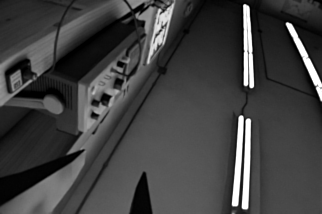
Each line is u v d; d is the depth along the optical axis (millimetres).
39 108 486
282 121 3014
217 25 5262
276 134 2786
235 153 2344
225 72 3663
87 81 419
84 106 441
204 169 2186
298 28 6984
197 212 1845
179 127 2539
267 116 3025
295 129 2944
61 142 834
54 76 425
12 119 821
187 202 1897
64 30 420
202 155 2310
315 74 4239
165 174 2061
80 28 472
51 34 387
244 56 4167
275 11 7303
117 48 528
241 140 2447
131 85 2373
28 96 476
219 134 2584
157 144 2301
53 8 576
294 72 4294
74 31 454
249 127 2631
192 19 5200
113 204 1757
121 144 2210
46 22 510
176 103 2834
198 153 2319
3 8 530
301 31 6800
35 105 458
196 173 2134
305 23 7208
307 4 6879
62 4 596
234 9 6727
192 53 3911
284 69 4282
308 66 4457
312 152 2672
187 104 2863
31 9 550
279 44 5300
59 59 439
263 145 2593
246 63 3849
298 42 5663
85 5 628
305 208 2047
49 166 108
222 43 4519
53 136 845
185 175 2095
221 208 1779
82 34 488
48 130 860
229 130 2666
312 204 2095
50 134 848
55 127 878
